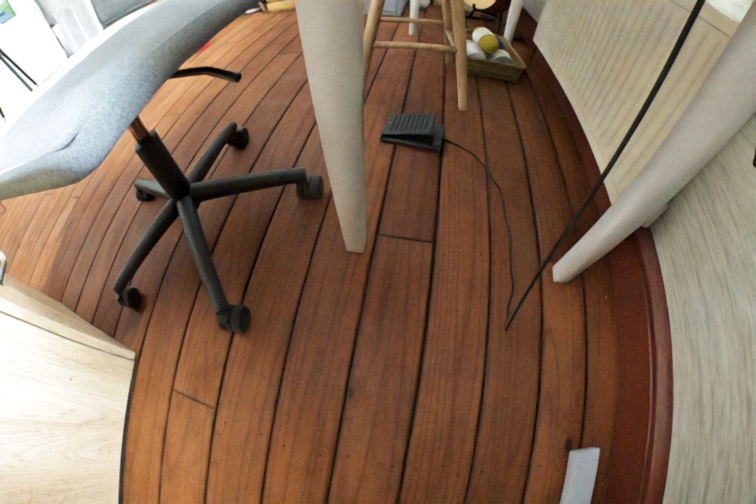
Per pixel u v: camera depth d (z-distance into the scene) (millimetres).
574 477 330
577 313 515
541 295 538
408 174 657
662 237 403
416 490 370
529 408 434
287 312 507
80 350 269
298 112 764
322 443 405
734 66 96
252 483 356
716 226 259
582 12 493
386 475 383
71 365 244
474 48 842
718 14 119
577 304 524
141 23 148
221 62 981
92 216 598
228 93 838
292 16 1243
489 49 846
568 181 677
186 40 162
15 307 152
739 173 201
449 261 562
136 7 259
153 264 536
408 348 486
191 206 475
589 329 498
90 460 228
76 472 188
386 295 528
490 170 676
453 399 446
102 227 580
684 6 171
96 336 325
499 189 642
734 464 116
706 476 149
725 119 133
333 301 520
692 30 179
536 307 522
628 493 273
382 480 378
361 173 386
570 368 464
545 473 371
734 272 215
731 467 118
